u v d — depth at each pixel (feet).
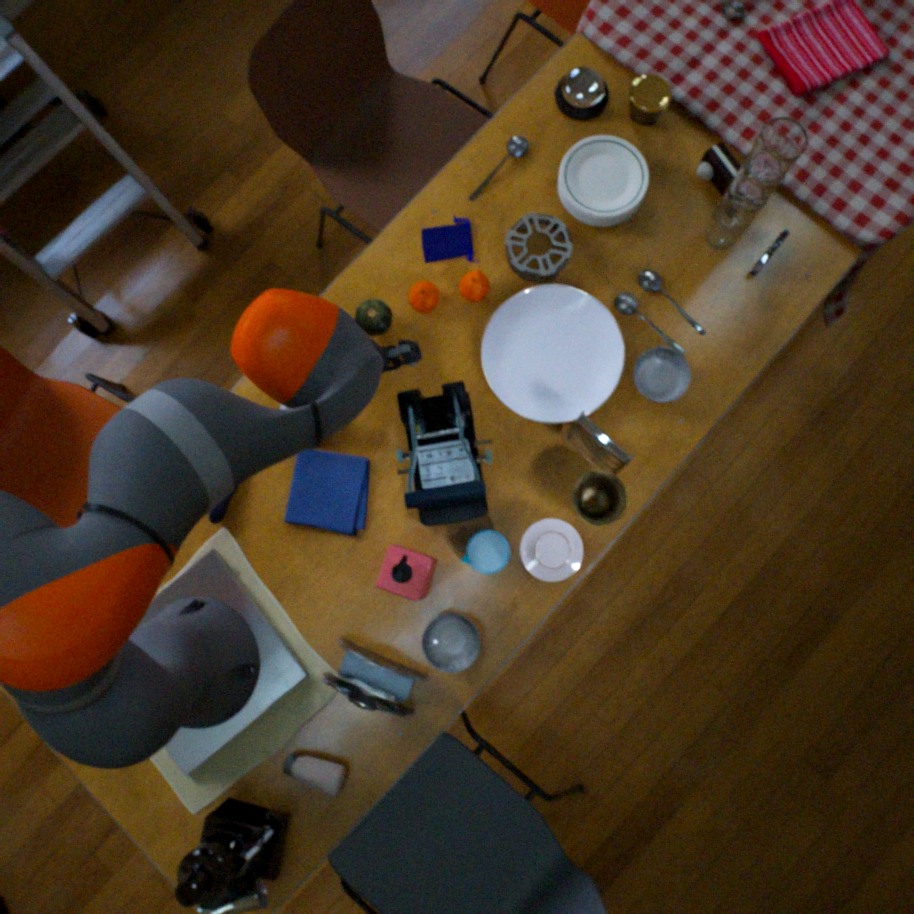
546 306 4.598
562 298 4.578
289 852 4.272
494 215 4.750
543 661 6.611
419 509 4.400
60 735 2.984
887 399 6.712
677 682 6.496
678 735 6.429
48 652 1.910
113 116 7.759
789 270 4.554
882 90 4.677
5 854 6.706
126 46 7.880
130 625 2.112
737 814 6.291
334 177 5.892
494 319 4.561
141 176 6.393
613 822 6.363
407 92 5.958
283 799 4.320
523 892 5.003
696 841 6.285
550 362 4.556
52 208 7.652
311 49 5.274
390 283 4.735
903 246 6.909
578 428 4.510
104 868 6.623
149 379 7.281
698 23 4.841
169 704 3.250
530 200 4.747
